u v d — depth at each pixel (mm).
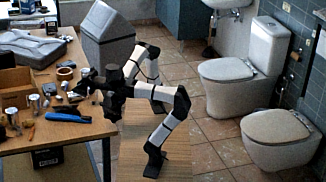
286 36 3655
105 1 5367
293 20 3667
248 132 3105
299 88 3436
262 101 4051
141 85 1961
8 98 2470
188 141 2345
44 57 2903
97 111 2559
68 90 2733
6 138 2325
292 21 3681
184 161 2212
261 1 4079
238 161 3543
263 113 3301
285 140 3050
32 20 5056
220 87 3755
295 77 3751
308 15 3479
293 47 3718
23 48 2988
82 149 3211
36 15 4673
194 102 4226
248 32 4376
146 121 2479
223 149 3659
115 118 2365
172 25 5041
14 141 2307
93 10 3956
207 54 4972
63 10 5258
